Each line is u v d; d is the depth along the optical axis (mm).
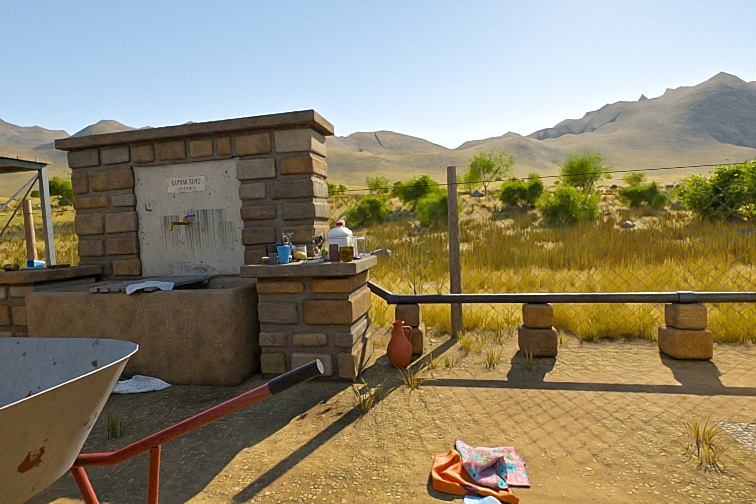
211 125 2735
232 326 2180
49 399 672
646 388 1919
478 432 1586
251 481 1339
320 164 2817
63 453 769
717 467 1295
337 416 1782
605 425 1593
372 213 21812
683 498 1160
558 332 2769
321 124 2720
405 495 1231
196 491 1300
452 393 1969
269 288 2231
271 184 2721
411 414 1767
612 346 2578
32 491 735
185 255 2948
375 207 22335
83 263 3091
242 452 1522
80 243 3087
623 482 1243
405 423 1688
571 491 1213
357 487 1281
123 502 1262
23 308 2613
